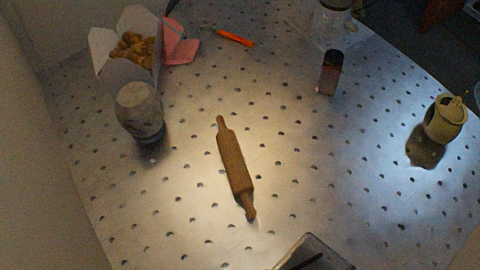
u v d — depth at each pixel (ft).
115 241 1.789
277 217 1.879
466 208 1.838
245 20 2.991
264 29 2.902
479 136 2.181
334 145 2.161
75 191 1.924
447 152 2.104
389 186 1.970
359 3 6.582
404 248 1.724
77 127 2.289
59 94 2.503
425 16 6.587
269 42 2.789
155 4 3.038
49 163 1.635
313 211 1.894
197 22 2.991
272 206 1.921
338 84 2.489
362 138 2.190
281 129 2.244
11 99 1.413
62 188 1.642
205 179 2.032
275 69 2.587
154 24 2.577
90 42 2.178
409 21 7.390
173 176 2.046
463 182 1.954
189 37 2.855
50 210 1.236
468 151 2.102
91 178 2.036
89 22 2.690
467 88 6.021
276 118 2.299
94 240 1.686
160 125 2.058
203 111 2.393
